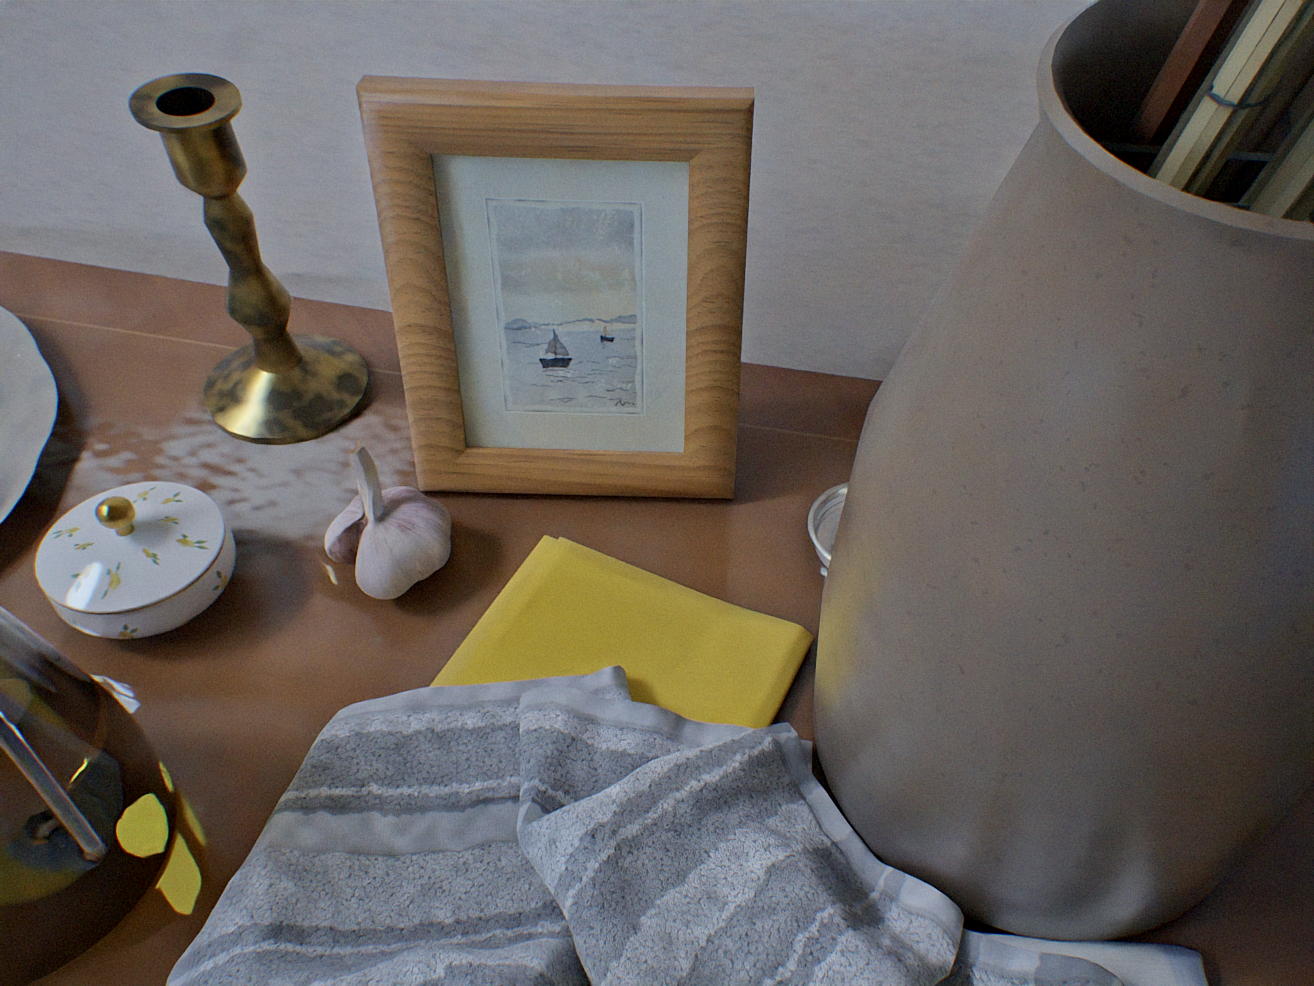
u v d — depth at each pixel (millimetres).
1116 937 447
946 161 592
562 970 415
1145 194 260
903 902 443
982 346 317
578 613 546
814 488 606
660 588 556
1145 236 270
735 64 577
